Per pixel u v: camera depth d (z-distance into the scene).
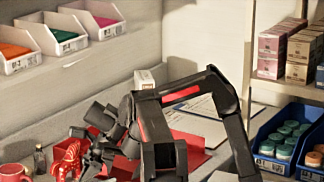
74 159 1.933
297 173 2.083
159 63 2.810
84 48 2.030
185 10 2.674
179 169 1.169
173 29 2.739
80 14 2.115
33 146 2.153
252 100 2.621
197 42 2.689
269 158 2.119
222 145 2.210
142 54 2.681
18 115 2.123
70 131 1.640
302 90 1.953
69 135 1.641
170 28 2.747
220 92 1.564
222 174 1.962
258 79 2.033
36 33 1.961
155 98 1.344
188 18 2.677
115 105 2.514
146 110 1.300
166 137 1.196
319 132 2.209
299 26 2.105
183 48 2.740
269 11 2.452
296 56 1.957
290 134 2.267
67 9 2.143
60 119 2.245
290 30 2.035
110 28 2.129
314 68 2.007
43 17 2.112
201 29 2.657
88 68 2.390
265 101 2.587
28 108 2.157
